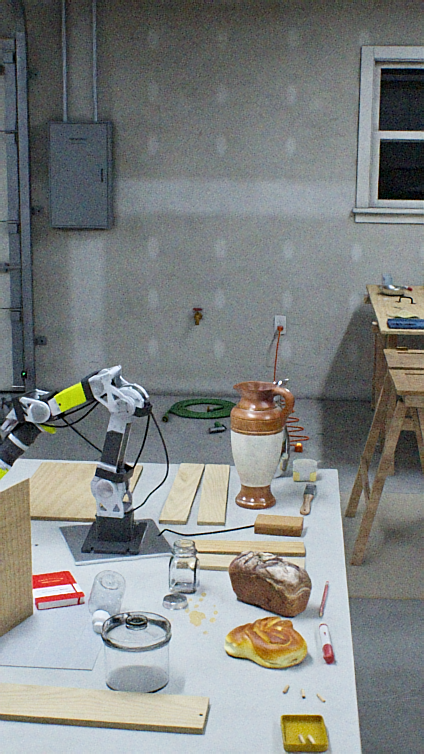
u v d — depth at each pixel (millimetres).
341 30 6622
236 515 2828
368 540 4840
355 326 7006
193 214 6931
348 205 6845
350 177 6807
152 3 6672
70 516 2776
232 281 7004
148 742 1822
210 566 2492
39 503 2863
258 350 7088
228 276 6999
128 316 7105
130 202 6945
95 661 2082
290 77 6704
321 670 2059
